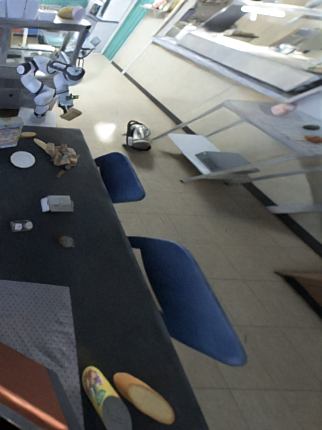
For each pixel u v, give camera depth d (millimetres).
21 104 2316
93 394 442
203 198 1677
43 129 1277
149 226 1454
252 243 1403
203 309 589
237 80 1858
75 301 607
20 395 373
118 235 773
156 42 3038
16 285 629
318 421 831
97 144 2144
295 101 1452
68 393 472
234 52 1988
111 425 394
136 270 683
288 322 1076
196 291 620
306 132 1219
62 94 1047
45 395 397
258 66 1789
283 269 1282
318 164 1404
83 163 1064
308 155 1078
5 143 1065
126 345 540
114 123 2481
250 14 4443
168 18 2800
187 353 962
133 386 476
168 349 539
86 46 2919
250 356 967
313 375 931
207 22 2402
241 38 4570
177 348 973
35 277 649
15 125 880
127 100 2986
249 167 1328
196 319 591
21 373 433
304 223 1441
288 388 896
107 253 720
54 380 453
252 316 1087
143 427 442
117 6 3816
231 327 534
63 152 1068
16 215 812
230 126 1822
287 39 5024
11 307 587
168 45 2691
